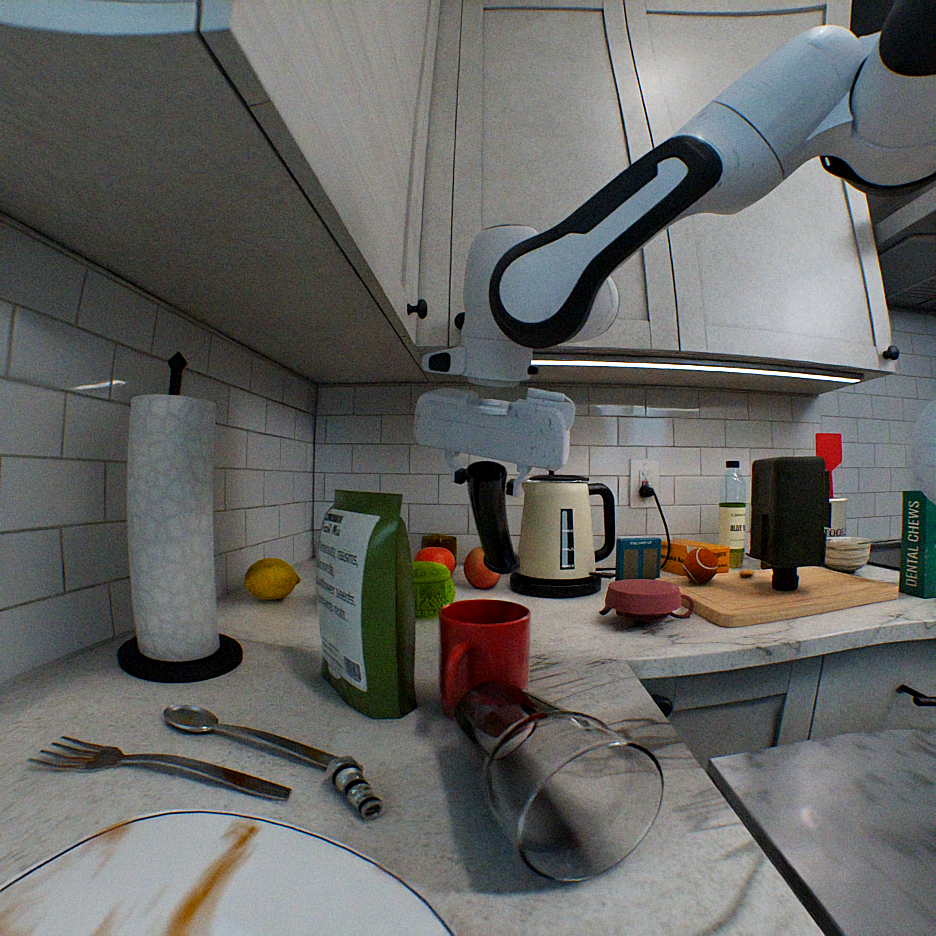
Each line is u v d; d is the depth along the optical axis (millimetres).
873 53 260
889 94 256
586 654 532
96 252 383
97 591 428
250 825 180
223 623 584
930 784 331
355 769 259
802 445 1121
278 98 241
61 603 368
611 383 1148
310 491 1161
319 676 449
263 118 249
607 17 880
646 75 865
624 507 1138
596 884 175
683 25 878
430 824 229
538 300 385
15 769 223
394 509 389
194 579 426
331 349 862
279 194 349
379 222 575
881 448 1106
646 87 863
